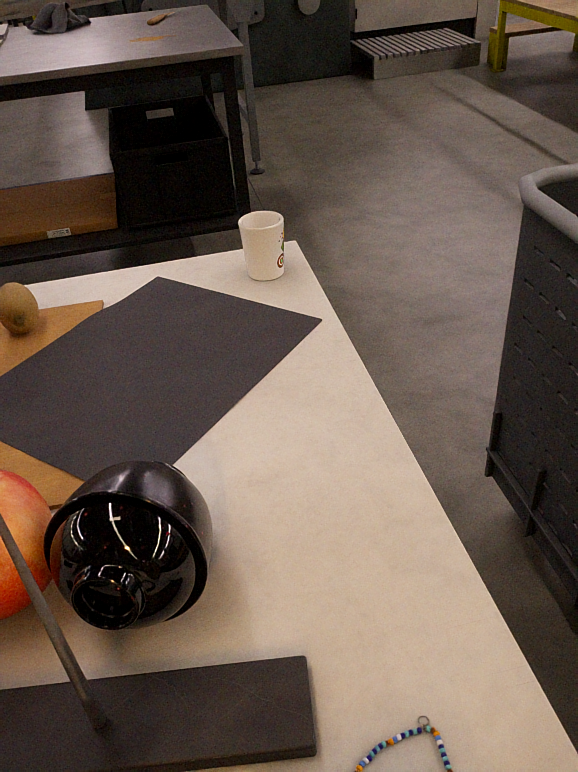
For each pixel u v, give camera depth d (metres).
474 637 0.383
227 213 2.454
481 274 2.428
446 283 2.396
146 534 0.354
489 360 2.015
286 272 0.747
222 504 0.478
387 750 0.338
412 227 2.780
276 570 0.430
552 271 1.002
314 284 0.720
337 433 0.529
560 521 1.124
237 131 2.174
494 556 1.454
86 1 2.838
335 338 0.635
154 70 2.018
